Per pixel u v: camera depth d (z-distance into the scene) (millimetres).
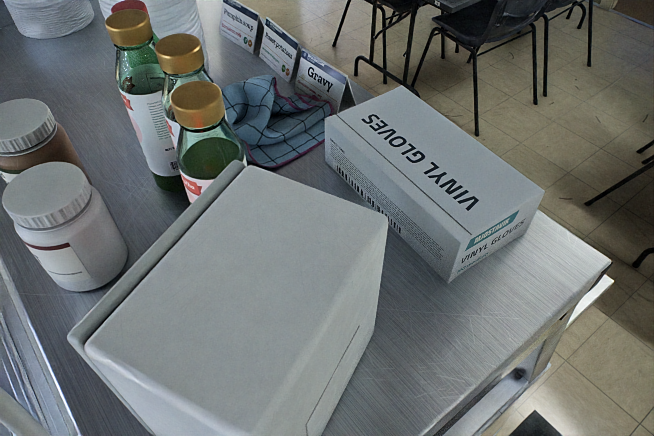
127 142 621
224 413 238
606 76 3096
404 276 487
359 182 541
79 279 458
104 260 462
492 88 3021
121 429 394
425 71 3145
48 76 717
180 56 391
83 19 800
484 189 474
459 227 443
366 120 543
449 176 485
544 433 995
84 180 423
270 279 288
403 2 2785
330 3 3745
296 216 320
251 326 269
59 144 495
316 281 287
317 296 281
